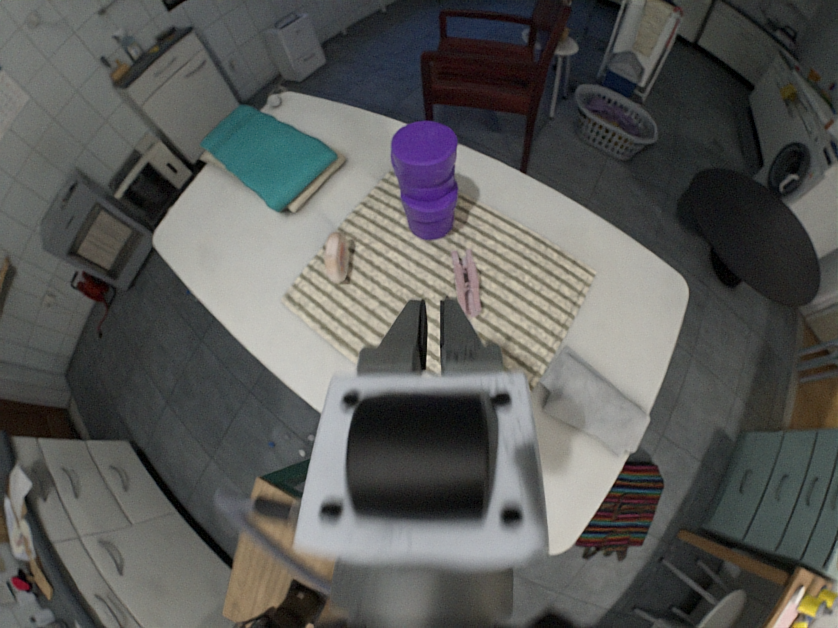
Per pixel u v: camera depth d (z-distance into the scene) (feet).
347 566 0.199
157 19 2.843
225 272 1.940
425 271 1.789
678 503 3.081
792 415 2.972
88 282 4.257
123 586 1.461
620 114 4.104
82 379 4.530
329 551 0.200
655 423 3.508
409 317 0.444
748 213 2.873
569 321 1.637
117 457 3.132
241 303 1.860
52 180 2.874
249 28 4.724
